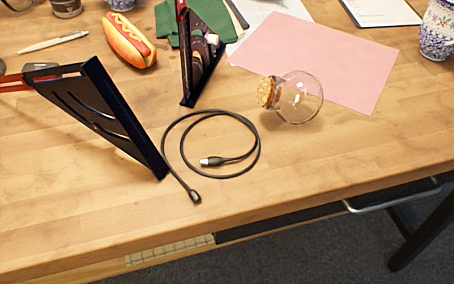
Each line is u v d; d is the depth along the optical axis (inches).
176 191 19.63
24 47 27.52
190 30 20.72
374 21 31.12
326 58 27.70
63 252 17.25
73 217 18.45
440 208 38.25
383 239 52.46
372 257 50.64
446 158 21.73
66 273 39.37
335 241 52.04
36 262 16.90
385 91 25.49
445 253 51.28
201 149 21.59
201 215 18.73
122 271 39.86
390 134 22.85
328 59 27.63
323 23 30.94
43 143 21.51
